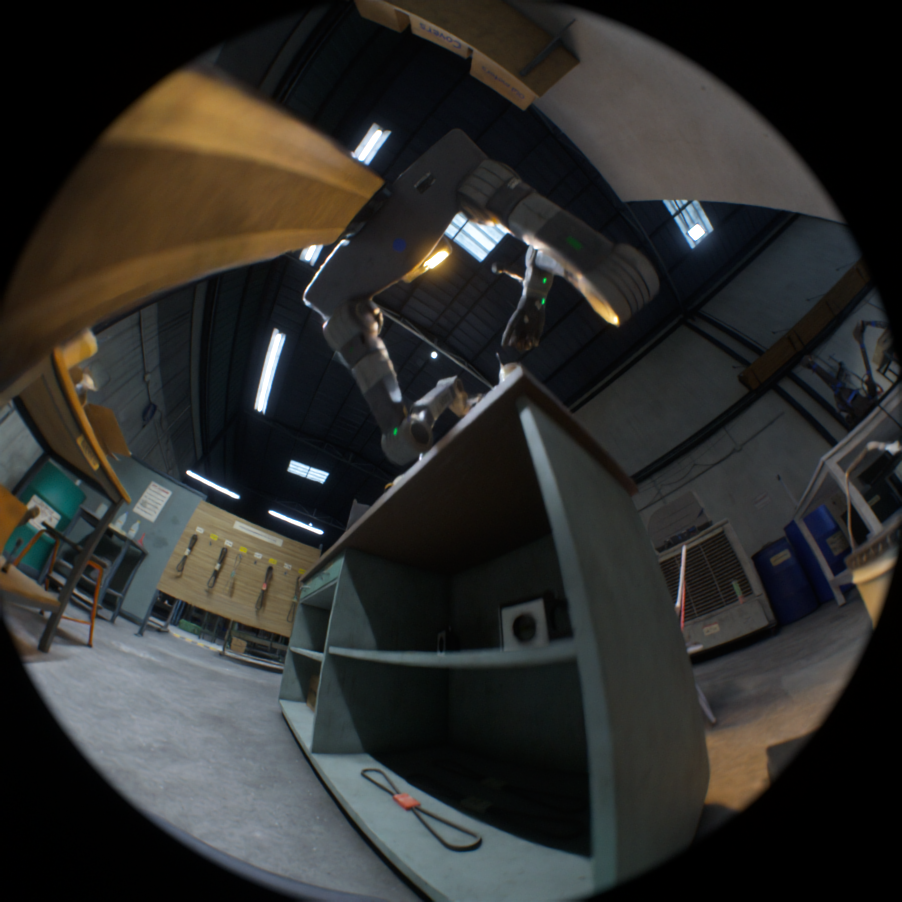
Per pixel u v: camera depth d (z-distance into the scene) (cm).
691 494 233.6
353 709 62.6
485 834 18.4
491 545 94.9
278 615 223.5
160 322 210.1
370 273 51.2
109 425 58.3
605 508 41.7
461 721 71.8
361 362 53.3
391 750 58.4
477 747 60.4
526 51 37.9
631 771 10.5
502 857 12.4
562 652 21.3
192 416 408.8
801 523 96.2
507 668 72.5
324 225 29.7
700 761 16.0
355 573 95.2
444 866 11.3
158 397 275.8
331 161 16.6
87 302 5.9
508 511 76.9
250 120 6.3
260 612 213.3
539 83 51.2
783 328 227.5
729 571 157.0
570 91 60.1
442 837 18.0
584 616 20.9
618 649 19.8
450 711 78.1
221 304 323.5
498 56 42.1
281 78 87.9
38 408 31.1
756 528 223.3
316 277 51.3
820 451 158.3
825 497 82.0
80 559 45.0
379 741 59.0
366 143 110.3
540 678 61.9
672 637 33.2
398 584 103.8
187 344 292.9
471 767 47.8
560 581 75.4
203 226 11.0
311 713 88.1
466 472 63.8
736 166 34.0
